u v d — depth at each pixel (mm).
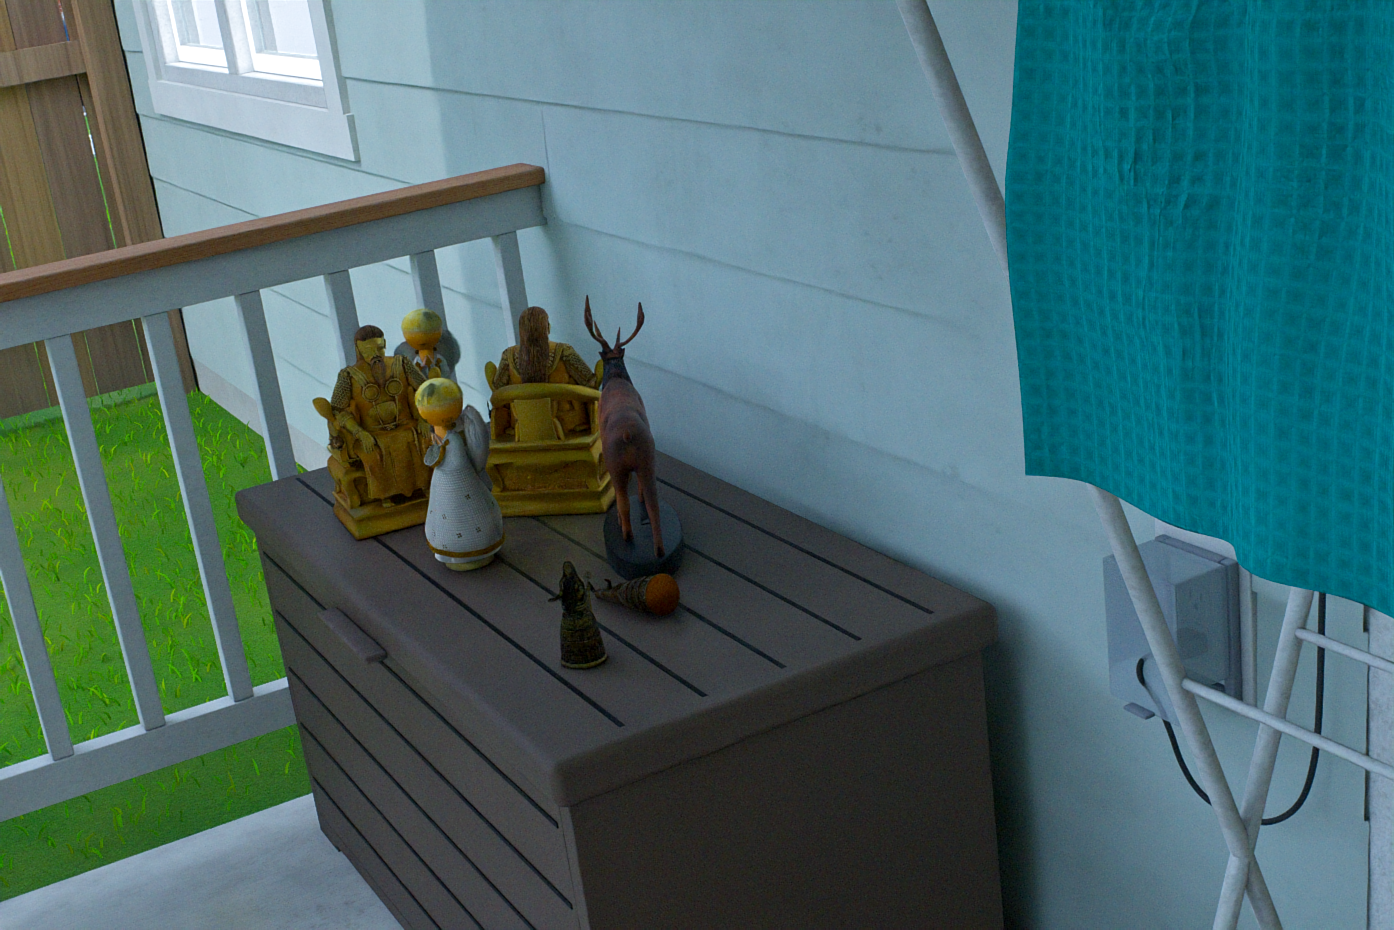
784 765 1810
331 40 3413
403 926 2437
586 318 2137
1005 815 2076
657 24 2299
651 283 2514
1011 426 1863
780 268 2185
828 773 1840
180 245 2495
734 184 2235
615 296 2627
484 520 2137
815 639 1855
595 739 1706
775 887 1840
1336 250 658
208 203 4675
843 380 2130
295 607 2492
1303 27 641
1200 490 753
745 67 2135
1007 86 1721
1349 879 1599
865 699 1842
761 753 1793
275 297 4330
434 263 2707
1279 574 699
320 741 2583
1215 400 738
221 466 4562
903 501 2088
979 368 1888
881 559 2033
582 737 1714
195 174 4700
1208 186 714
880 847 1896
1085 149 756
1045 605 1894
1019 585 1926
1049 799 1980
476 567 2159
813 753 1825
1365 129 638
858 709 1840
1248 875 1146
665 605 1950
